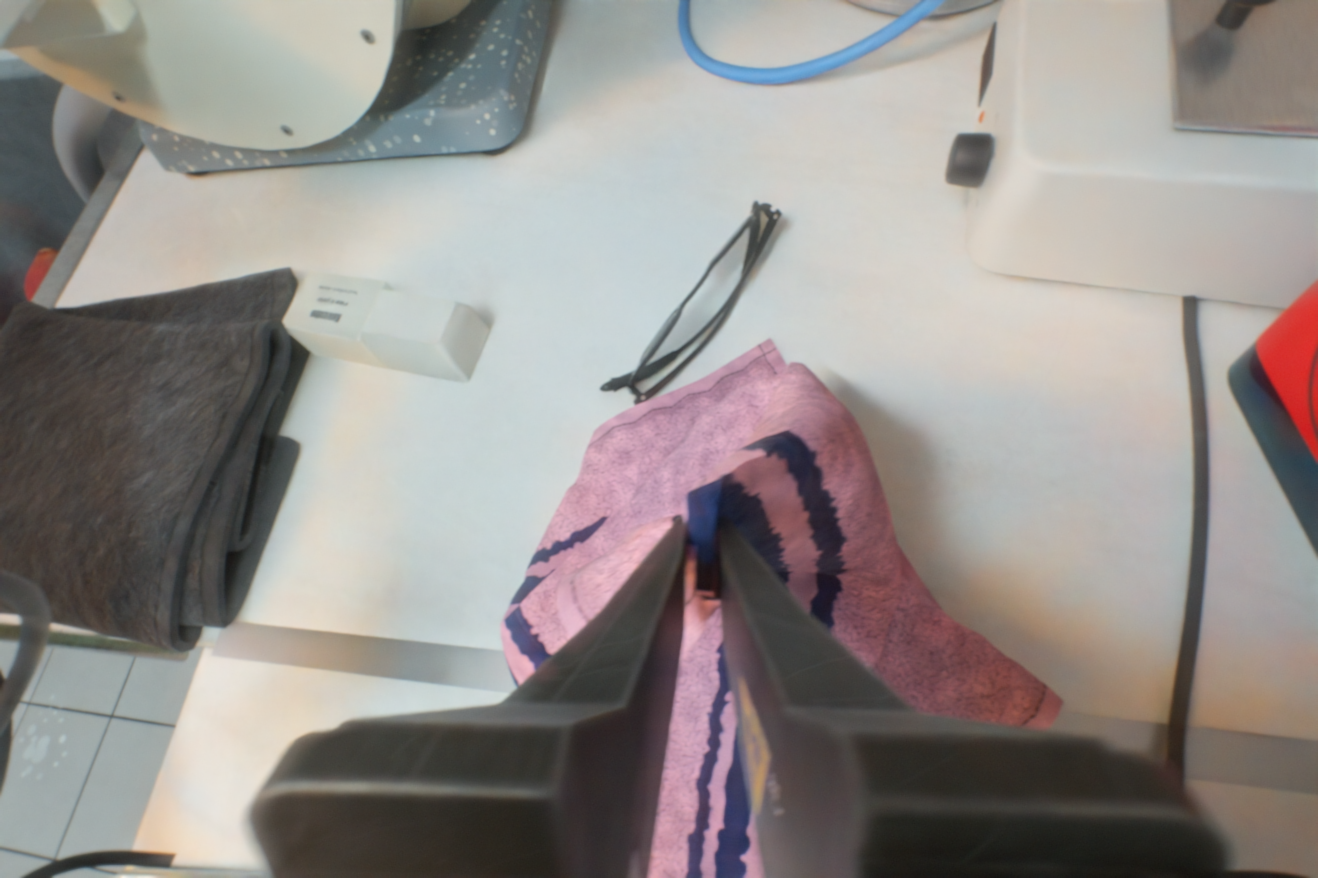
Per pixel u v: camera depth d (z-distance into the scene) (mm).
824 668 75
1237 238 232
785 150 346
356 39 298
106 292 402
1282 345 223
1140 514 239
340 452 318
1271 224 224
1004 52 282
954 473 258
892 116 341
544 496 288
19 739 1282
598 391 305
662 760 98
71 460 306
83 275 414
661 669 93
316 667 274
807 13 388
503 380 318
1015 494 250
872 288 300
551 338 323
